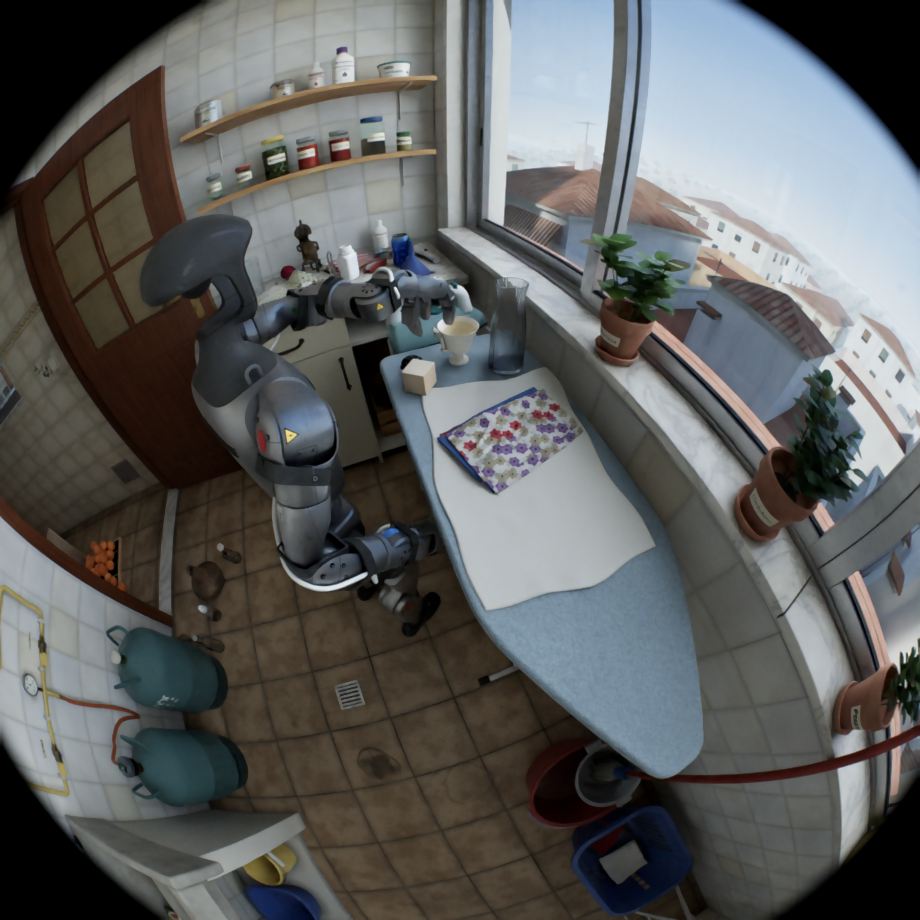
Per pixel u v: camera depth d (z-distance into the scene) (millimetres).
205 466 1503
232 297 318
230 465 1572
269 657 1094
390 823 742
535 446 597
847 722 152
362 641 1172
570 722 992
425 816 772
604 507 541
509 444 597
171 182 486
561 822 606
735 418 462
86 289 538
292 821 640
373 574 441
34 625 279
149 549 1308
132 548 1295
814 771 156
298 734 924
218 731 857
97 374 815
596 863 594
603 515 533
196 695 773
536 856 652
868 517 229
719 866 308
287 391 320
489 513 535
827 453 271
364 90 593
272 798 729
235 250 232
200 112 350
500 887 559
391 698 1049
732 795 391
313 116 655
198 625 1123
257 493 1550
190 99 308
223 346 300
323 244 1122
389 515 1500
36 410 685
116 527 1358
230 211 814
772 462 358
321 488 344
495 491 552
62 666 338
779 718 321
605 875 543
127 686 547
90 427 1033
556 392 703
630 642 412
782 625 309
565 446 613
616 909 322
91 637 550
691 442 482
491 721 1007
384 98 691
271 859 435
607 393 675
